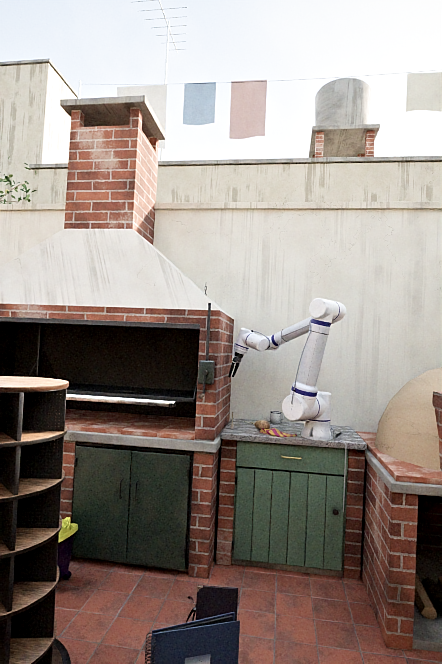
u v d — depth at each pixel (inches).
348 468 101.87
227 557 105.23
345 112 300.16
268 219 129.38
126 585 94.11
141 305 103.59
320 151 301.32
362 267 124.72
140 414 127.53
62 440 65.47
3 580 58.67
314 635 80.11
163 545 99.28
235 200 257.57
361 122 302.34
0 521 61.21
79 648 73.74
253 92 271.06
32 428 65.07
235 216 130.92
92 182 117.94
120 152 117.08
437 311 121.17
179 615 84.37
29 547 58.54
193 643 62.02
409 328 122.11
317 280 126.49
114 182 116.98
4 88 363.68
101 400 104.26
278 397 126.79
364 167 247.08
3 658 56.95
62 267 112.10
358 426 123.09
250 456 104.55
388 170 245.01
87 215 117.76
